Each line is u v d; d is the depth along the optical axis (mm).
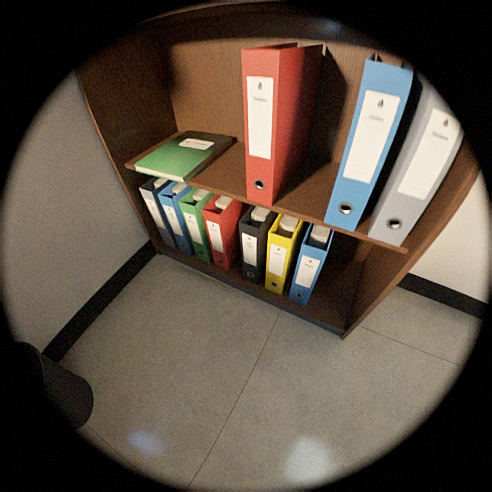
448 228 645
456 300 794
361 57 453
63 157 577
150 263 1063
